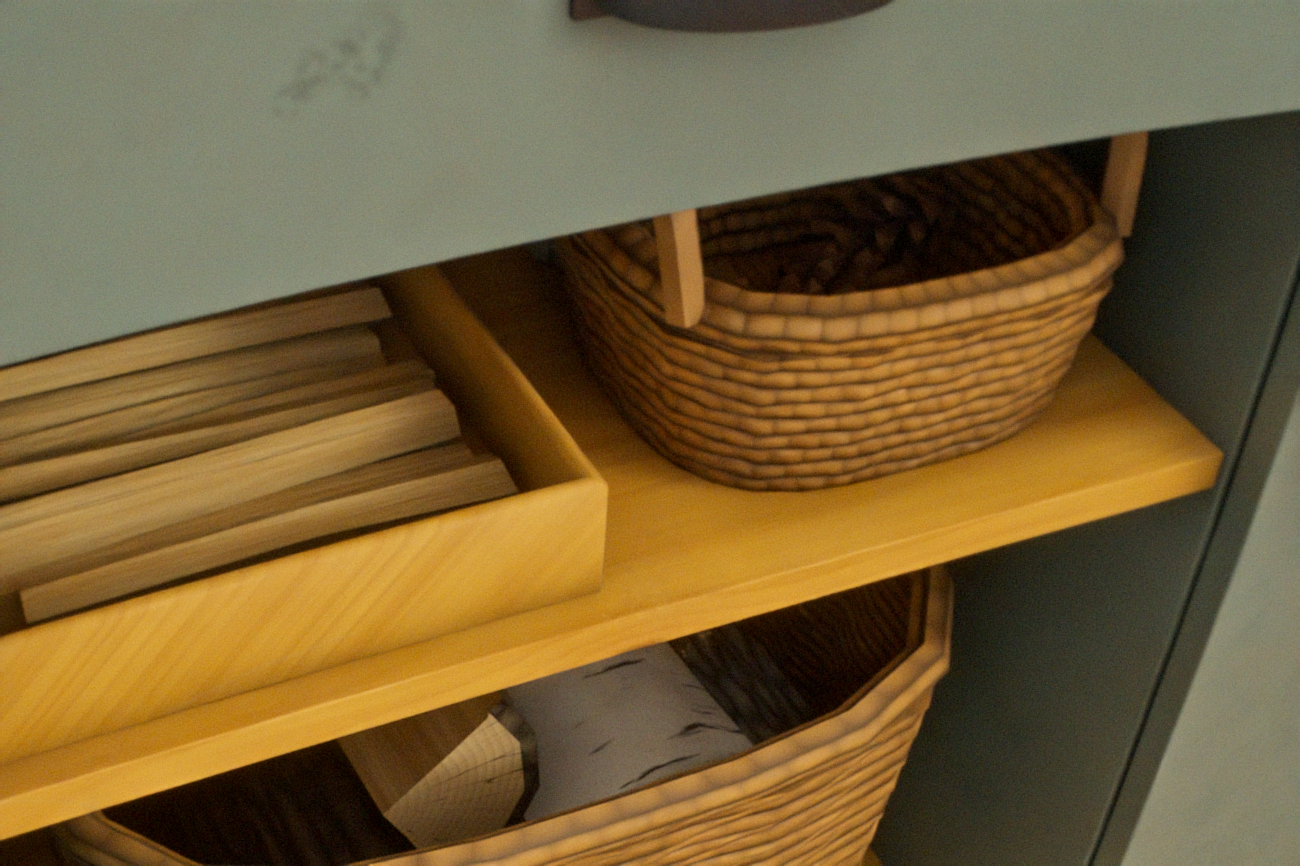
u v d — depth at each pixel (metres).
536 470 0.664
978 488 0.704
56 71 0.400
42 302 0.443
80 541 0.646
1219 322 0.700
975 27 0.491
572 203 0.485
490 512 0.614
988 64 0.503
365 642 0.632
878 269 0.786
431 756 0.838
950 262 0.777
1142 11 0.508
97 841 0.764
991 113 0.517
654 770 0.888
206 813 0.982
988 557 0.917
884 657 0.936
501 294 0.790
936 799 1.046
